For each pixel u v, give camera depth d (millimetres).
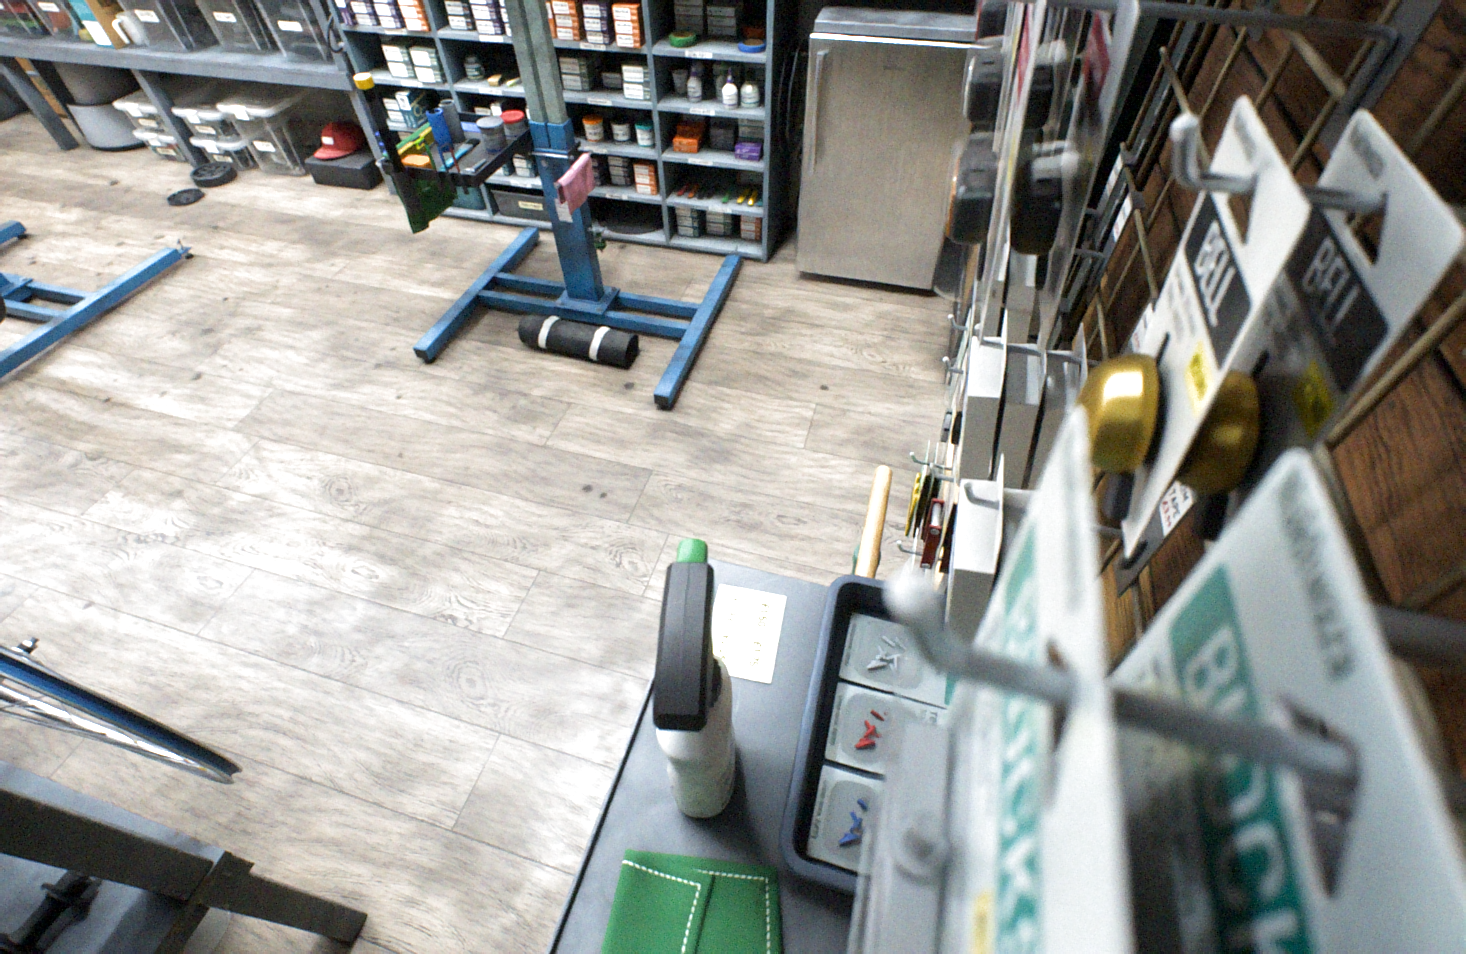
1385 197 159
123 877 717
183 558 1678
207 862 818
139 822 862
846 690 486
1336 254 176
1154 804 119
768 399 2014
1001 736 111
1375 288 158
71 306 2425
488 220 2745
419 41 2363
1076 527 87
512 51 2541
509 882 1195
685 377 2089
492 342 2229
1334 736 262
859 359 2128
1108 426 211
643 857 410
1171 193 552
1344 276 172
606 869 419
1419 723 182
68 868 660
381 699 1424
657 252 2577
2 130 3519
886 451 1863
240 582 1627
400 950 1132
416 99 2461
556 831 1248
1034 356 497
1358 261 166
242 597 1598
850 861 414
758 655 509
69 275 2564
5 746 1376
